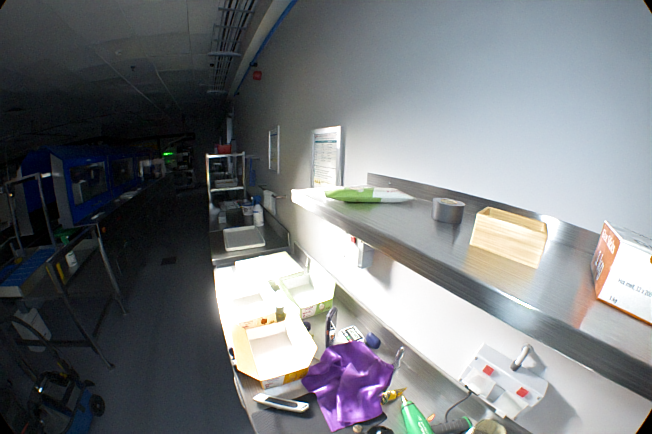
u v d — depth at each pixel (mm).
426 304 519
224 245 1359
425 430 305
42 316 863
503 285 156
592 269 136
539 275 159
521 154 283
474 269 189
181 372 1116
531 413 201
